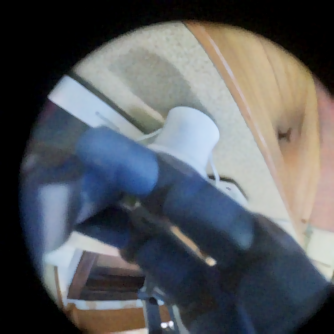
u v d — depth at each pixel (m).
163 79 0.167
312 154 0.781
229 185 0.373
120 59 0.156
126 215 0.050
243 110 0.164
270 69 0.247
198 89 0.163
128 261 0.052
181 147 0.180
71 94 0.204
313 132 0.720
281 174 0.282
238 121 0.185
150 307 0.189
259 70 0.218
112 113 0.255
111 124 0.258
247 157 0.254
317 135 0.907
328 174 1.480
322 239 3.110
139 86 0.193
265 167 0.258
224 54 0.118
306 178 0.728
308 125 0.579
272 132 0.217
